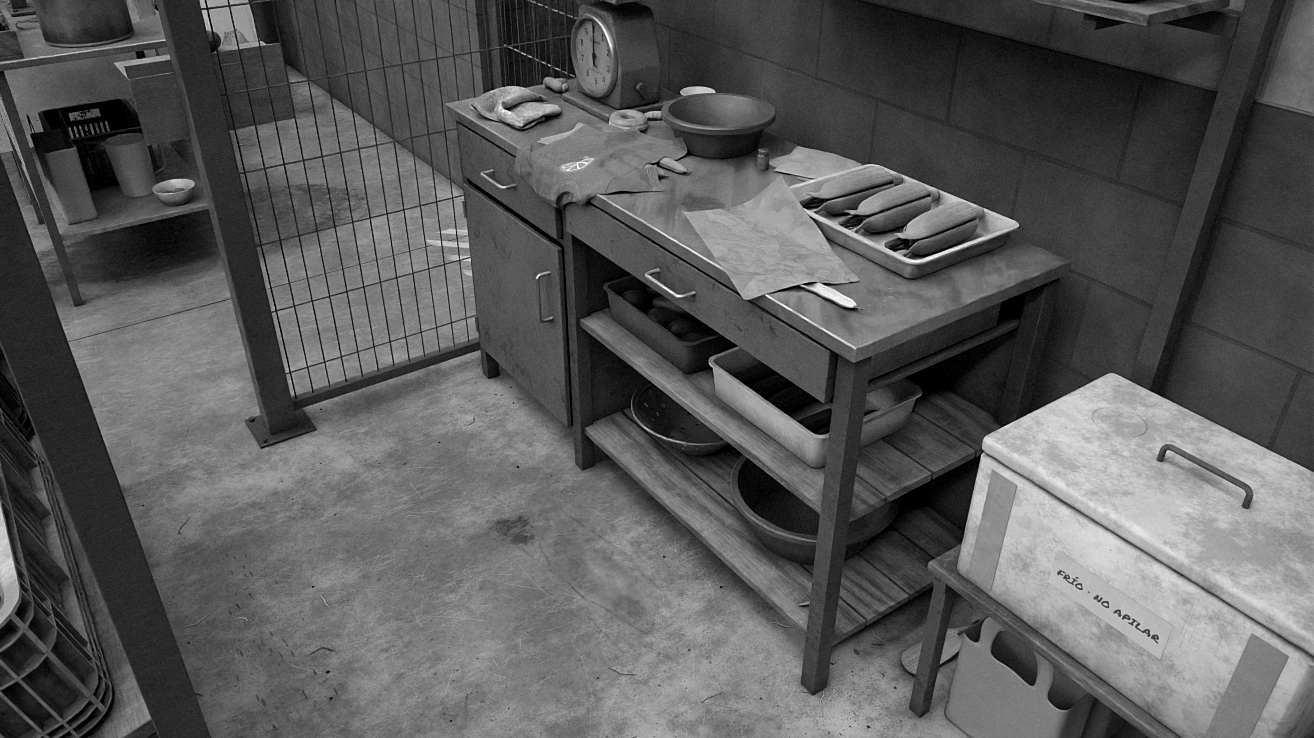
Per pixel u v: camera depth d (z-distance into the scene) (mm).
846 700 2088
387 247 3935
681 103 2445
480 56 3879
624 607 2312
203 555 2462
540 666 2166
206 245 3956
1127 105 1776
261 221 4149
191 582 2384
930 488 2380
